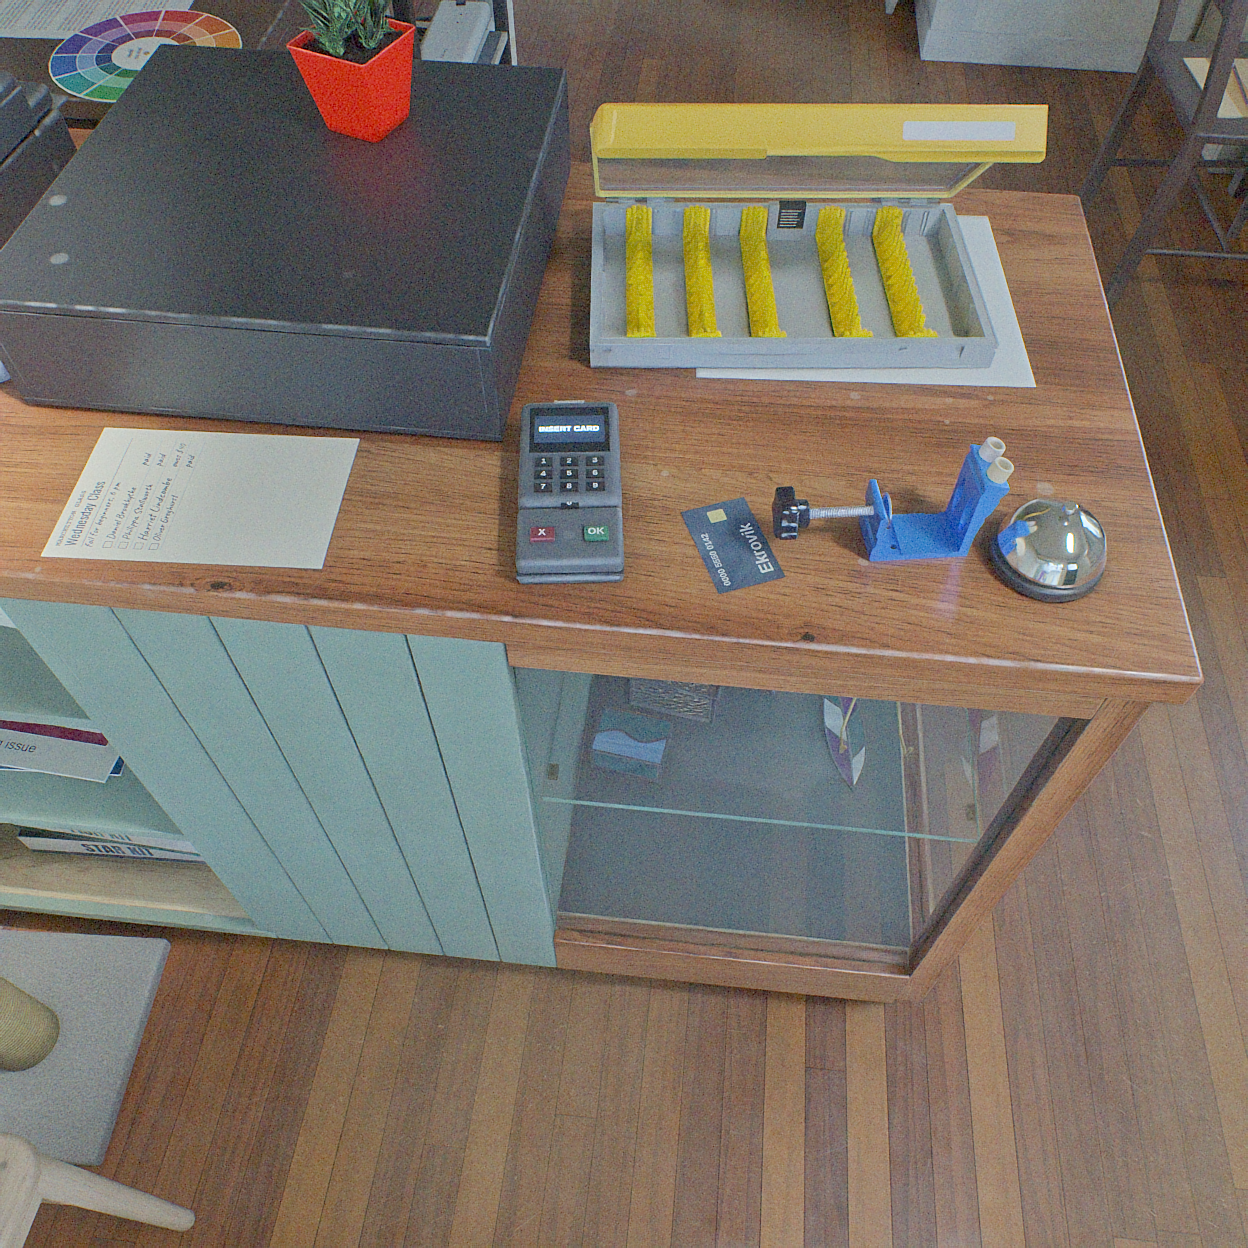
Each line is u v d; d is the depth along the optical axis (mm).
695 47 3173
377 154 913
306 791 1060
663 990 1513
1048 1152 1393
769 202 1002
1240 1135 1408
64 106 1224
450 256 827
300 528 803
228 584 772
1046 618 761
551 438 818
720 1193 1360
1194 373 2319
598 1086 1435
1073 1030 1486
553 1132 1401
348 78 871
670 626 754
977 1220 1345
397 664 847
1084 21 3022
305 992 1506
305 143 922
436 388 815
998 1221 1345
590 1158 1383
